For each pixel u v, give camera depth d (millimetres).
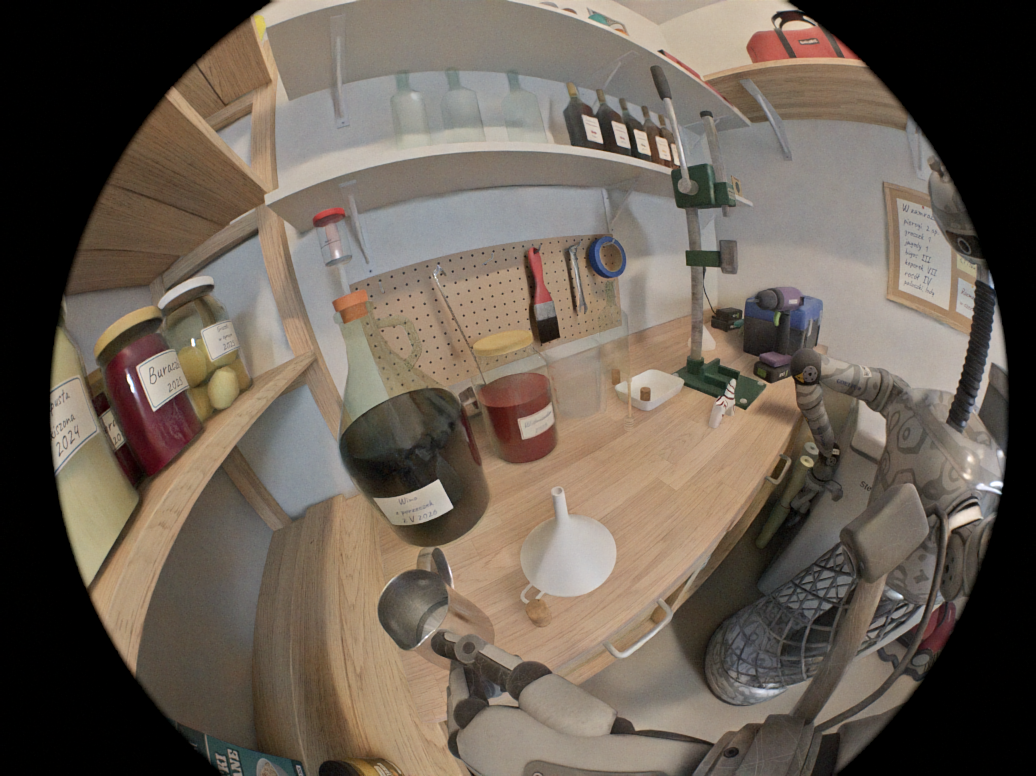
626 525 333
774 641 440
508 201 523
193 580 155
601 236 649
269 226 280
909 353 310
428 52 221
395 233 446
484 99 379
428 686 179
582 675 586
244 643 182
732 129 537
